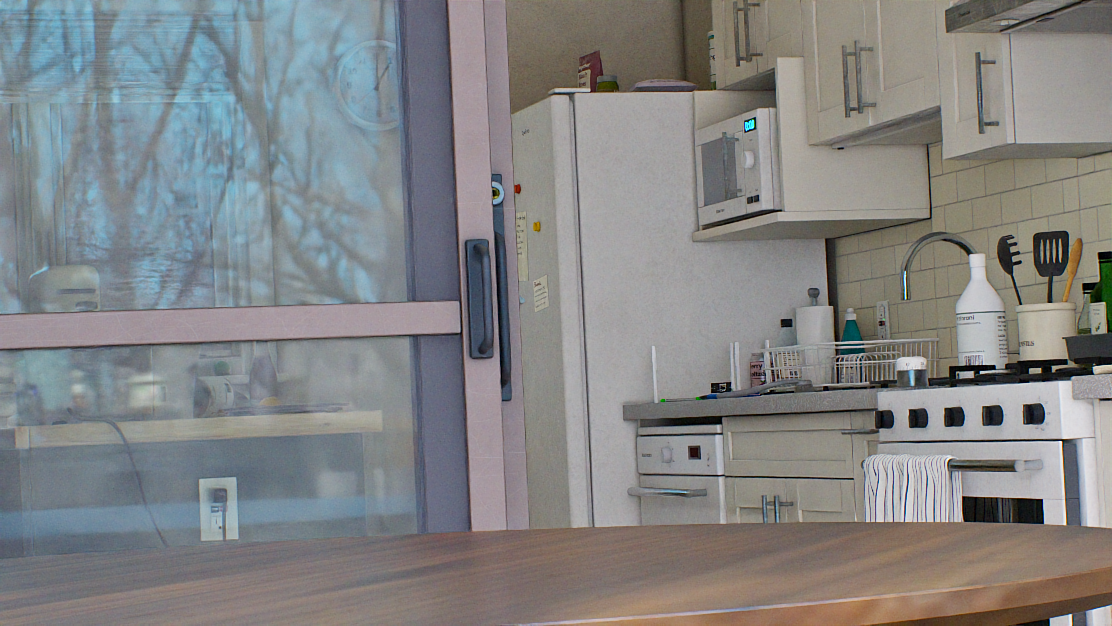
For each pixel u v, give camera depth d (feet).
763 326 22.343
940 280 20.527
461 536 8.428
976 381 15.658
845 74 19.268
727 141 21.015
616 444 21.885
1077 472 14.343
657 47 26.112
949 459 15.237
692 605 4.871
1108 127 17.298
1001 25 16.705
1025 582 5.169
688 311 22.145
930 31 18.141
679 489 20.299
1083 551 6.037
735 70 21.826
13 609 5.715
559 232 21.846
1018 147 17.355
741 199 21.027
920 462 15.489
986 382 15.963
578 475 21.769
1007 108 17.087
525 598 5.282
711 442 20.042
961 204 20.122
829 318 21.992
